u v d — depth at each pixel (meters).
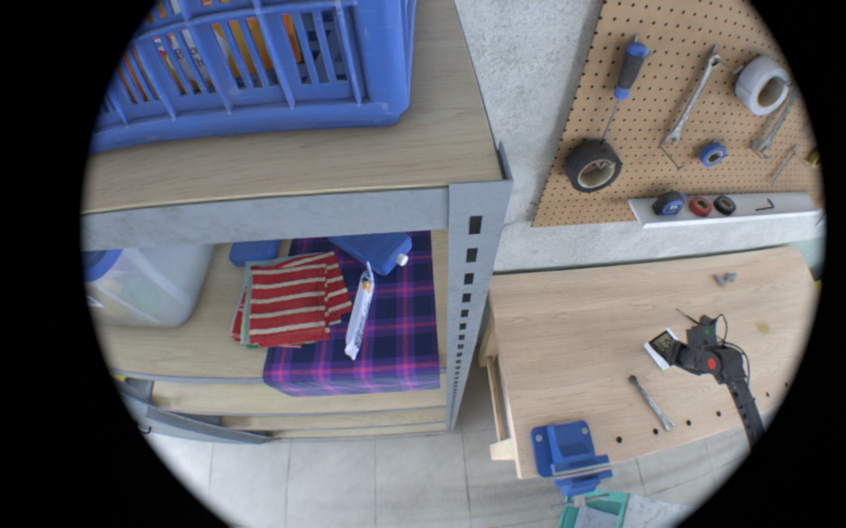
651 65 0.564
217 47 0.166
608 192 0.849
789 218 1.107
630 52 0.517
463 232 0.222
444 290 0.611
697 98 0.602
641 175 0.806
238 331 0.538
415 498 1.425
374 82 0.187
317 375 0.511
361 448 1.554
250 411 0.829
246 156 0.202
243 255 0.608
